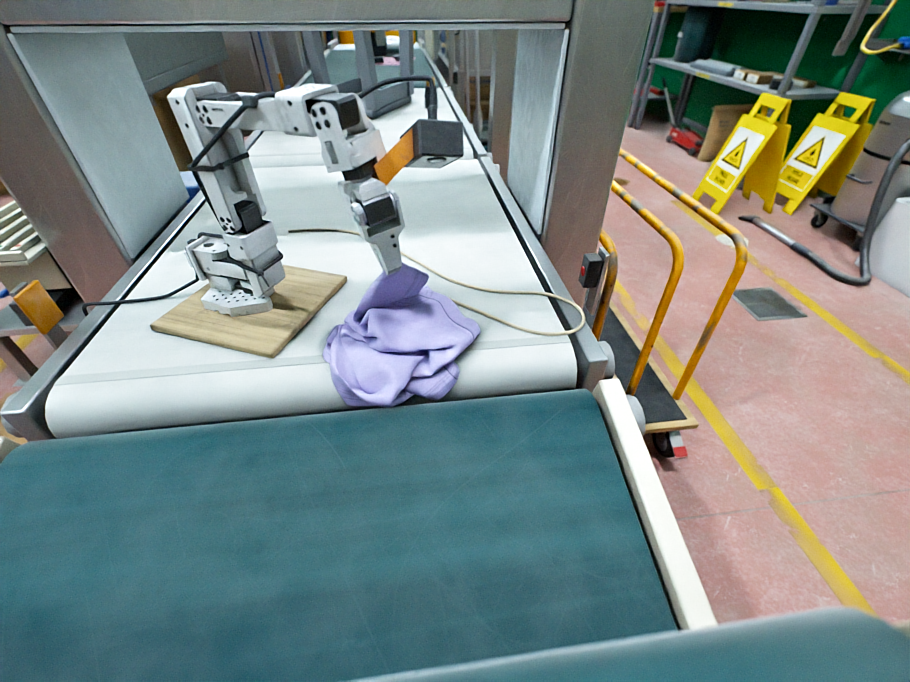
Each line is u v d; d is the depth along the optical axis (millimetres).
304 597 351
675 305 1797
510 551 376
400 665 326
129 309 585
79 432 471
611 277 895
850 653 169
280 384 486
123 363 502
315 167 1036
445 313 552
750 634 183
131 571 358
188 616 340
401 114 1457
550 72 632
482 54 2657
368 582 359
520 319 569
